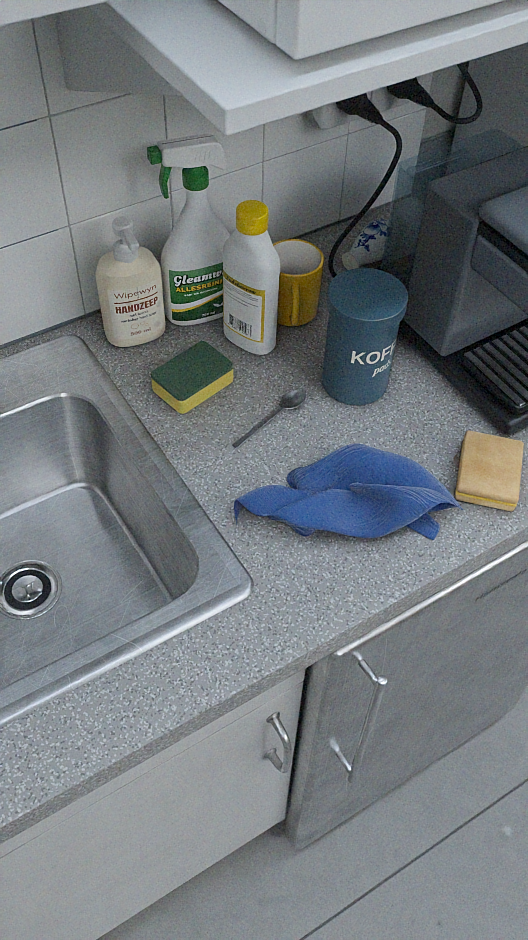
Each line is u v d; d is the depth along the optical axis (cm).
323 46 64.1
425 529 102.0
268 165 122.8
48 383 115.0
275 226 131.9
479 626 121.9
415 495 98.3
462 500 104.5
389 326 103.5
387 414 113.5
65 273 116.6
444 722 152.9
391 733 137.3
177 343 120.7
